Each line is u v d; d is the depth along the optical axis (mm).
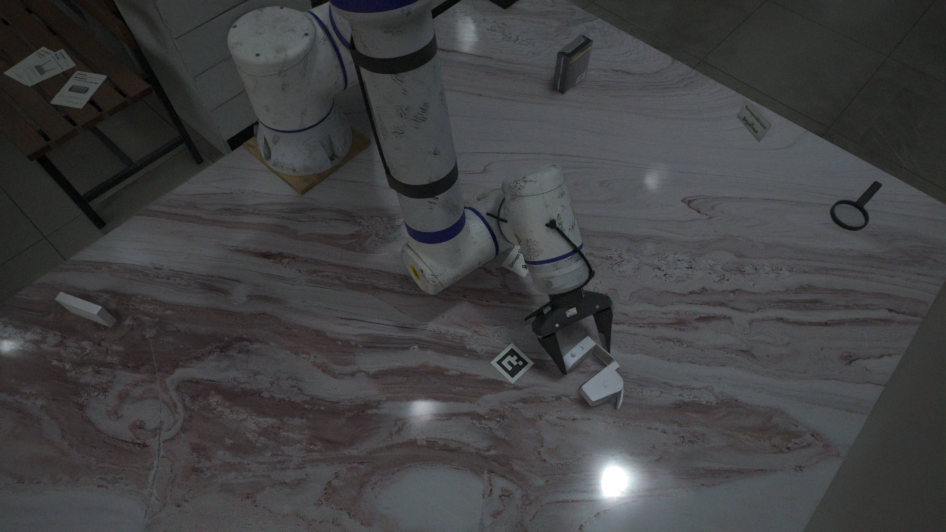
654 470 979
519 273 1170
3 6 2047
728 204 1270
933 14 2846
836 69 2629
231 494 948
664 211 1257
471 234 999
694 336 1107
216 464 972
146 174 2252
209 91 2018
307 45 1068
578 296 988
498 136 1360
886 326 1125
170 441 990
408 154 805
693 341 1102
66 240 2092
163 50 1960
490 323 1113
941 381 860
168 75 2121
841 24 2793
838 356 1091
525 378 1058
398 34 677
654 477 974
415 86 731
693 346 1096
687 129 1382
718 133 1377
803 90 2555
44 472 961
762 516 945
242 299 1130
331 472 969
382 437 1000
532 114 1398
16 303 1118
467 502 948
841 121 2461
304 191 1257
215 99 2055
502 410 1027
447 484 962
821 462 991
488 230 1011
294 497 948
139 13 1878
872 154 2371
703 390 1053
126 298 1127
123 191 2208
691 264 1189
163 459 975
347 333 1098
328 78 1135
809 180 1308
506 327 1110
